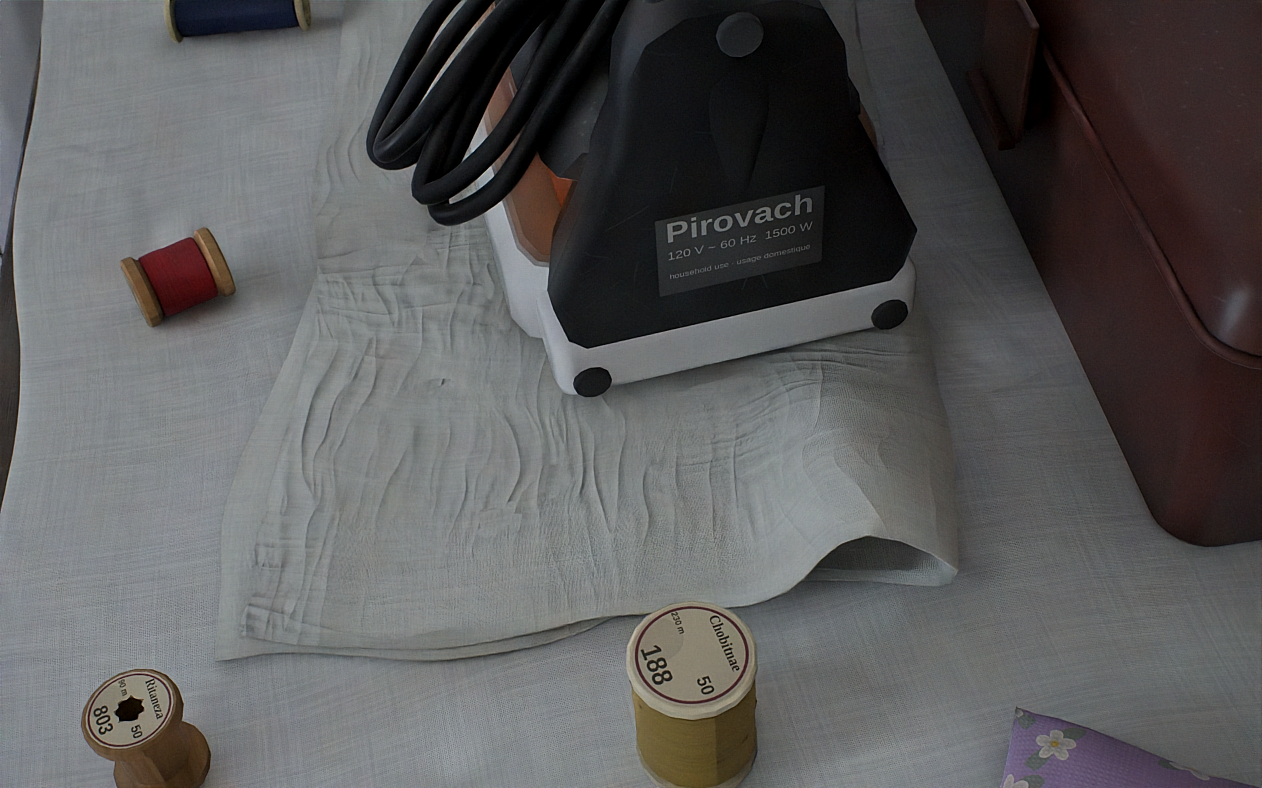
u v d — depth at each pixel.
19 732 0.417
